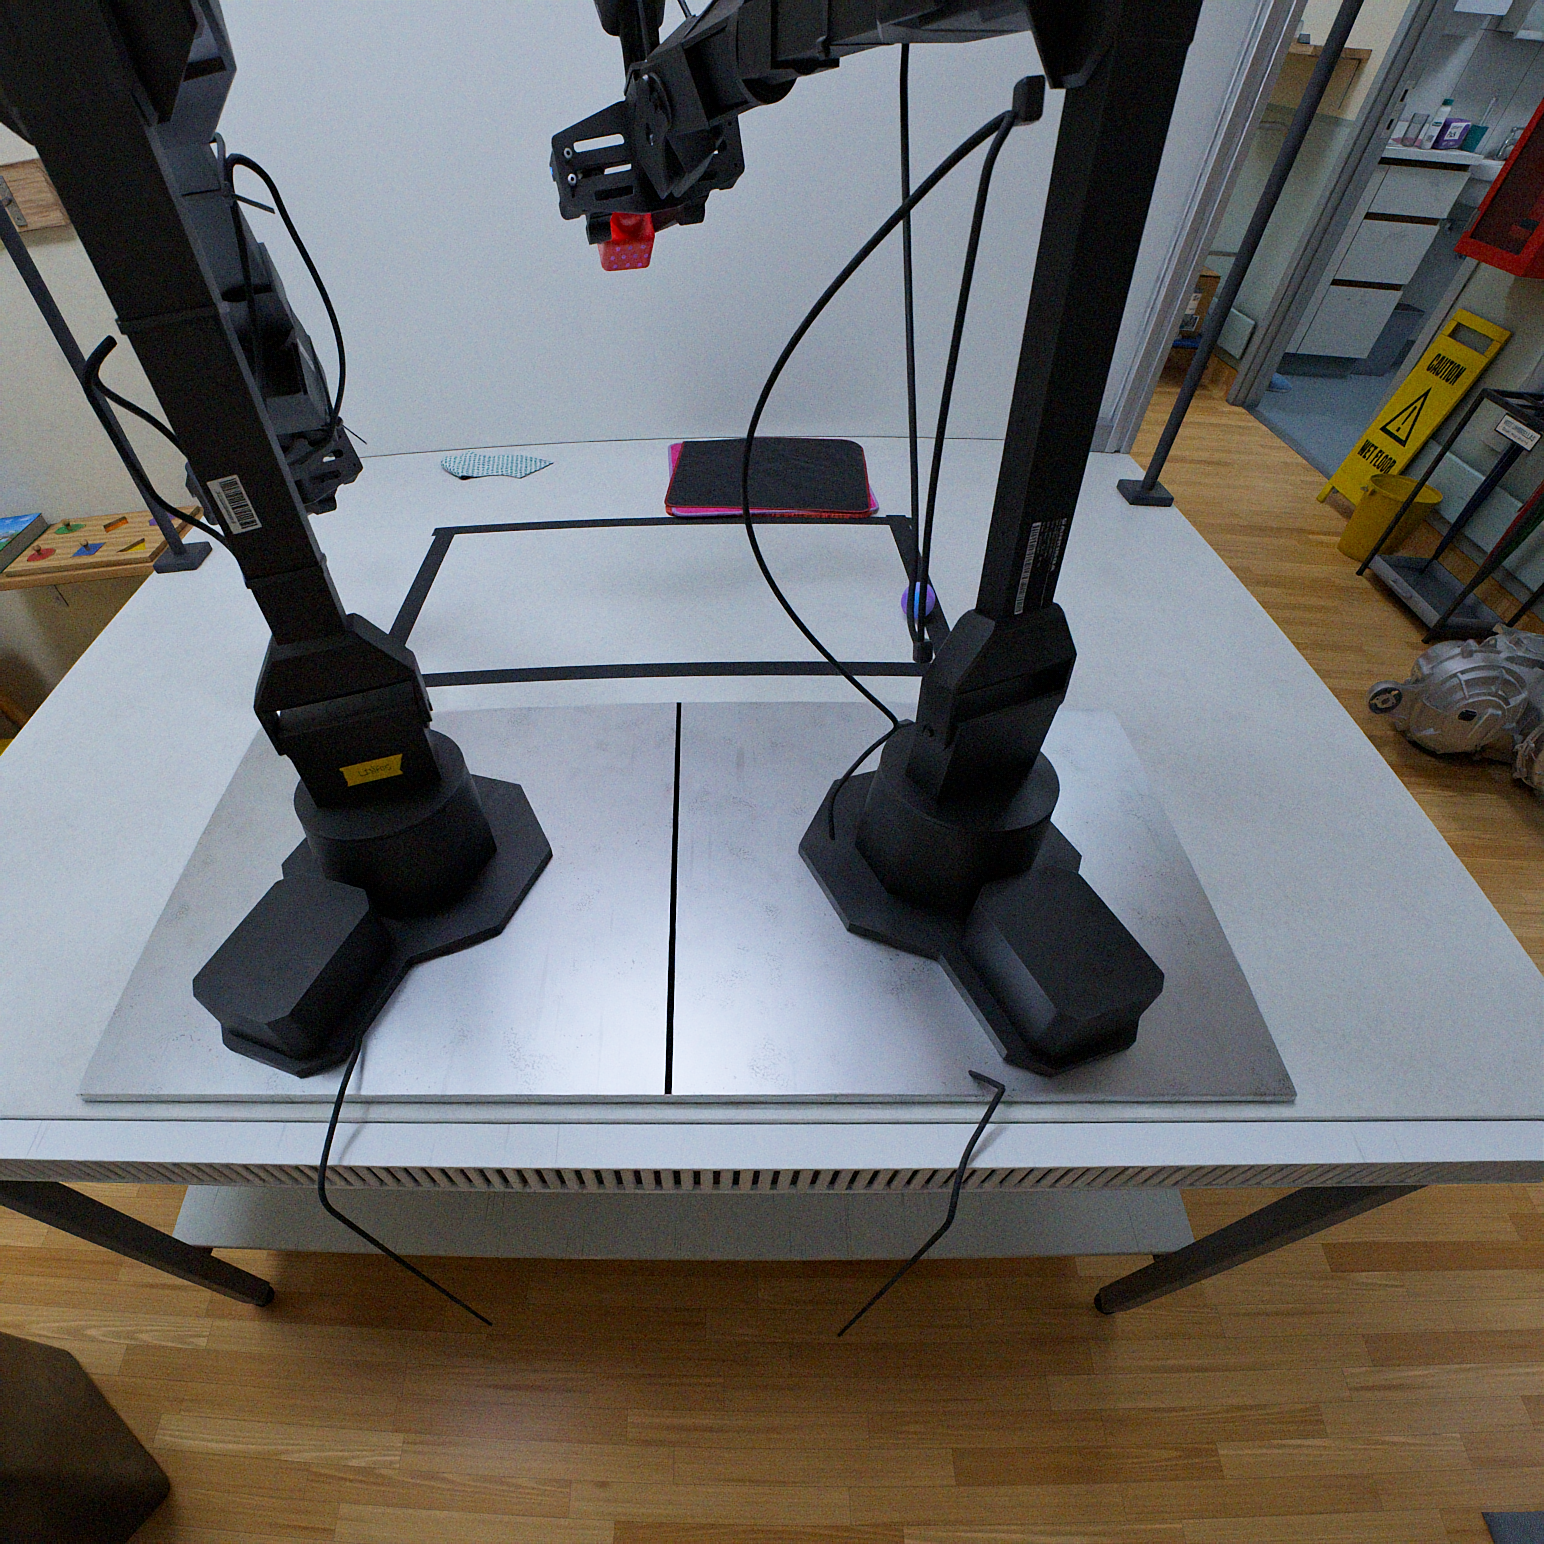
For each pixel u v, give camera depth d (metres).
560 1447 1.008
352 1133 0.457
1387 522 2.157
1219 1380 1.017
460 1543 0.948
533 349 0.930
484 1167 0.444
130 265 0.244
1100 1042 0.450
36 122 0.208
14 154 0.837
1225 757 0.620
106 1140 0.459
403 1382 1.056
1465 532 2.067
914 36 0.261
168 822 0.613
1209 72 0.680
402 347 0.924
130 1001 0.501
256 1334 1.093
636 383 0.967
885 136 0.742
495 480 0.967
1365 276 2.989
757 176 0.776
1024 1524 0.938
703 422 1.009
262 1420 1.030
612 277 0.862
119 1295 1.126
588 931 0.517
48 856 0.599
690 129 0.400
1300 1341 1.038
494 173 0.774
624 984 0.493
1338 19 0.540
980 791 0.463
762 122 0.736
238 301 0.367
